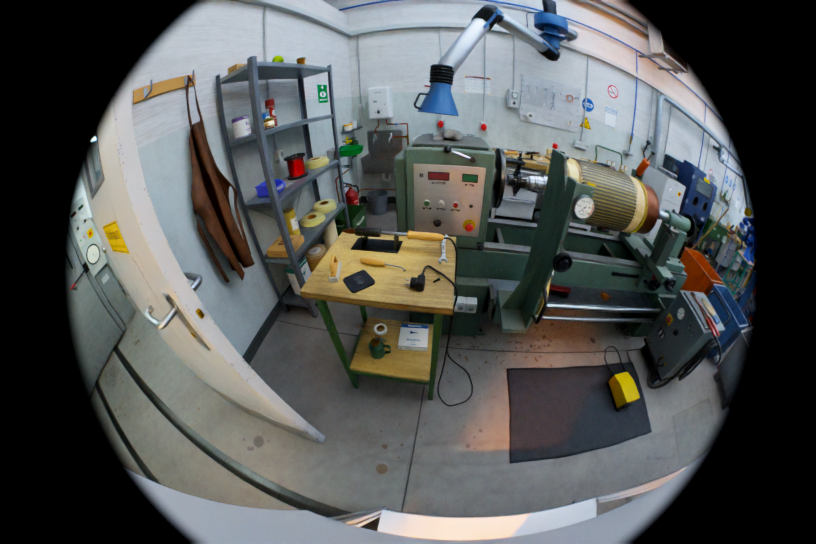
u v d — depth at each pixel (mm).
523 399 1206
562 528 176
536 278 979
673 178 1683
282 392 1262
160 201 665
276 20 884
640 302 1312
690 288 1397
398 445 1056
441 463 971
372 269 884
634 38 982
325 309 890
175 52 366
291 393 1263
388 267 890
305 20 1159
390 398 1273
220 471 766
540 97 2079
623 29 976
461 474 915
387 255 949
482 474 902
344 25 1741
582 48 1448
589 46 1416
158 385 1075
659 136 1621
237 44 723
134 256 309
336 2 1554
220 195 966
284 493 771
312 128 1862
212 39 532
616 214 951
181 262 851
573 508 519
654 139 1708
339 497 811
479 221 1107
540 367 1363
